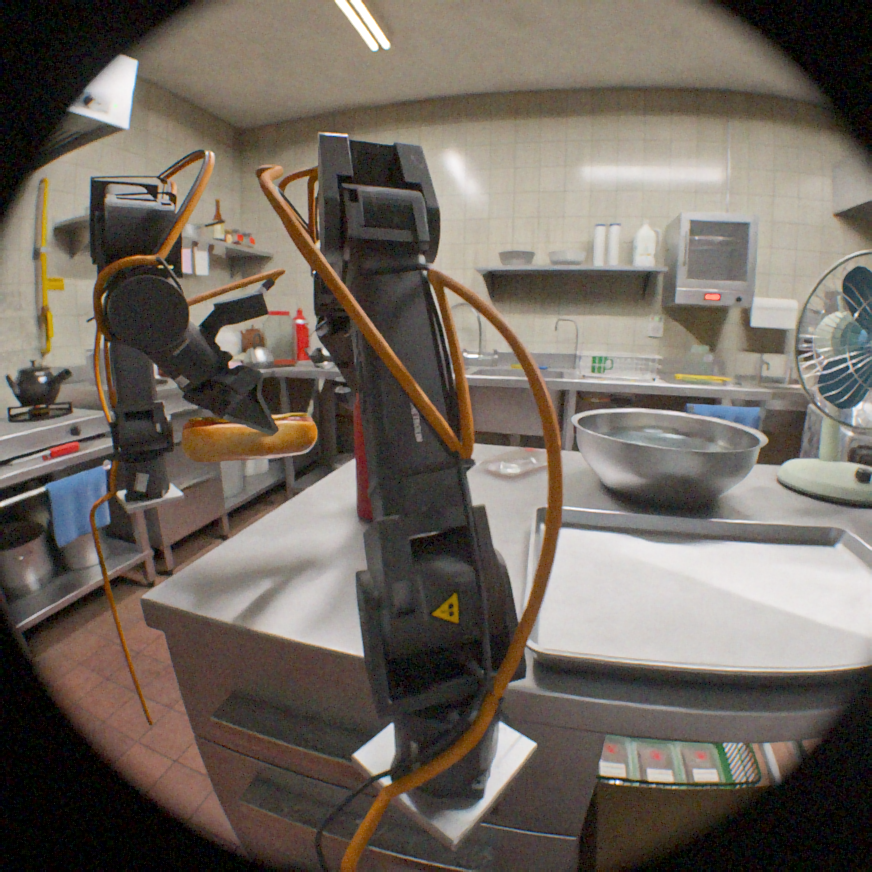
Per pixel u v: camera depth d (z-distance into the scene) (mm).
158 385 1831
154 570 1766
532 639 341
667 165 2319
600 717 290
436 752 200
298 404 3170
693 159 2279
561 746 323
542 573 194
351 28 1813
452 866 345
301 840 442
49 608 1277
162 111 2194
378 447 234
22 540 1309
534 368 214
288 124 2772
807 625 345
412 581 204
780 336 2355
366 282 271
